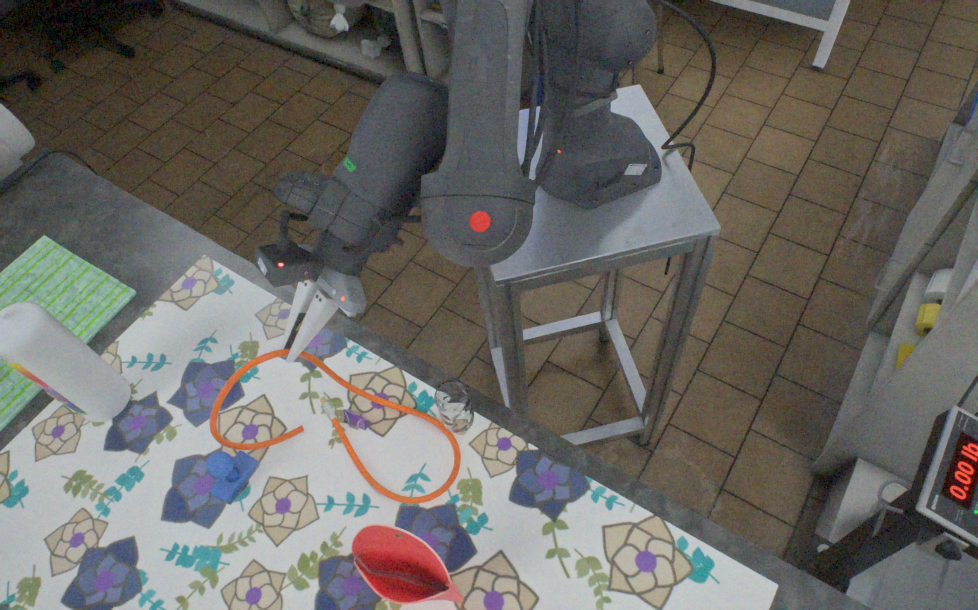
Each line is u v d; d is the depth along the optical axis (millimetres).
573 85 737
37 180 1172
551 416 1974
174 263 1031
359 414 856
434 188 580
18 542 797
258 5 3207
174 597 745
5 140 1533
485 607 712
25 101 3107
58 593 758
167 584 754
